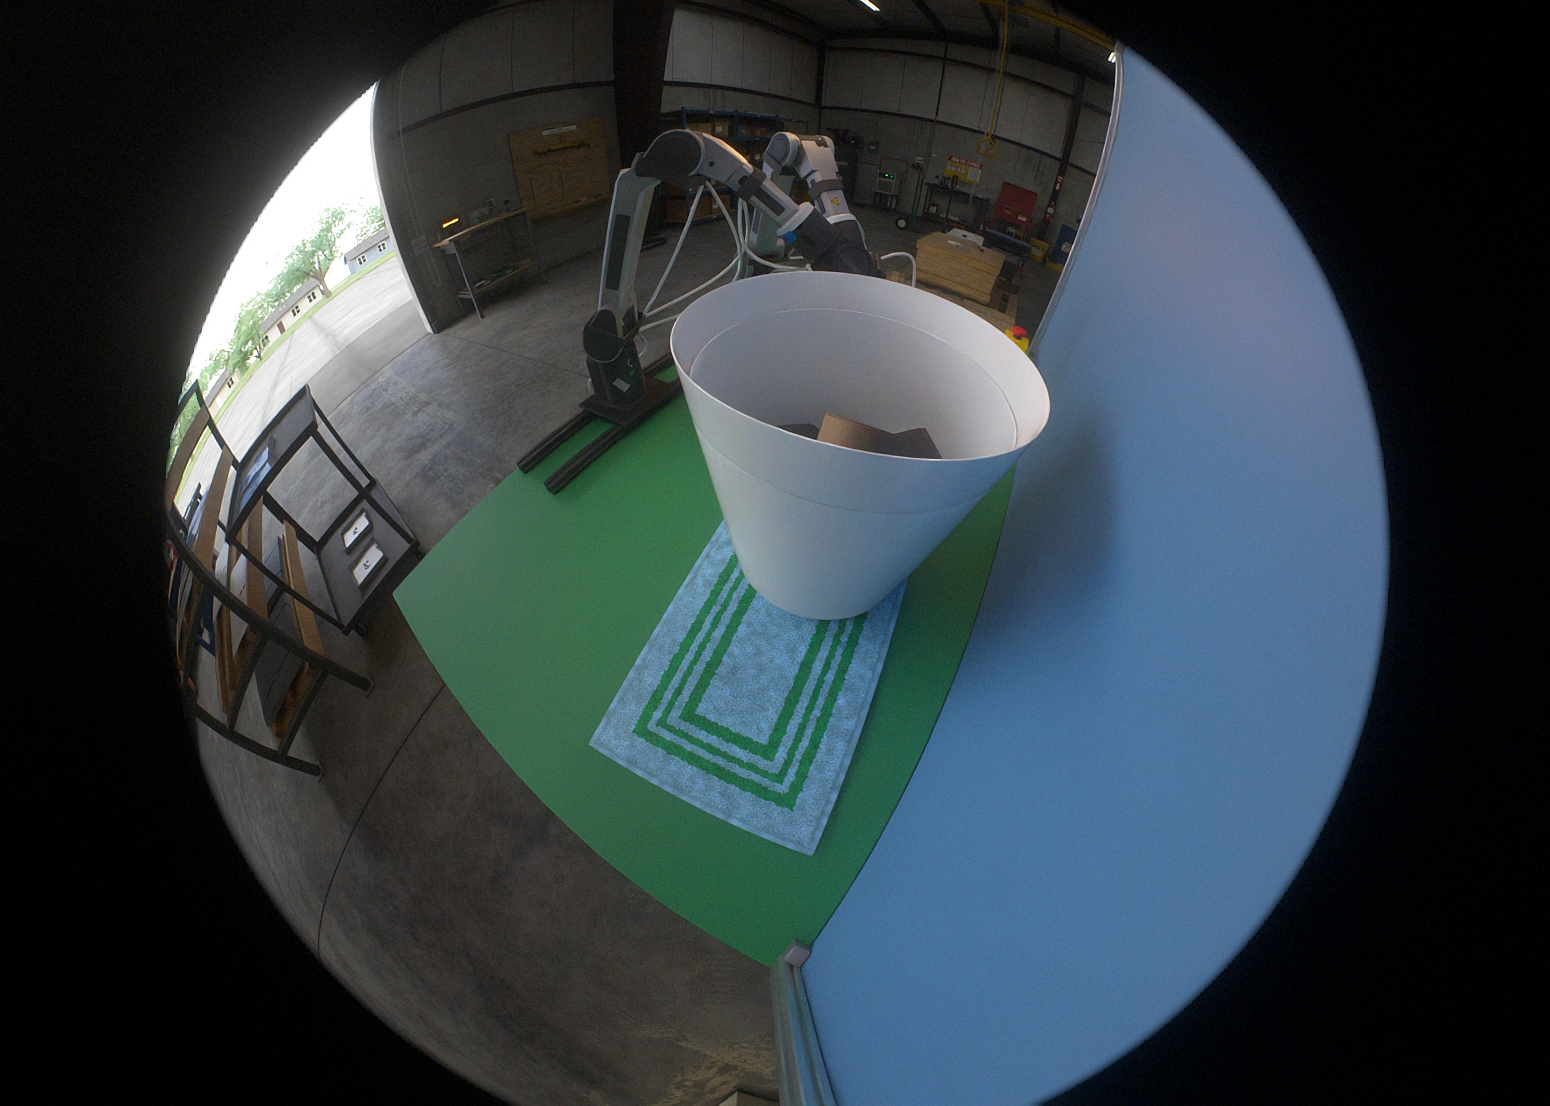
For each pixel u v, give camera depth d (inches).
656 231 178.42
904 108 187.04
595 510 19.84
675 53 99.52
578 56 68.03
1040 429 7.79
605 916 29.34
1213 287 4.21
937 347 13.30
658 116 110.87
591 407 23.35
